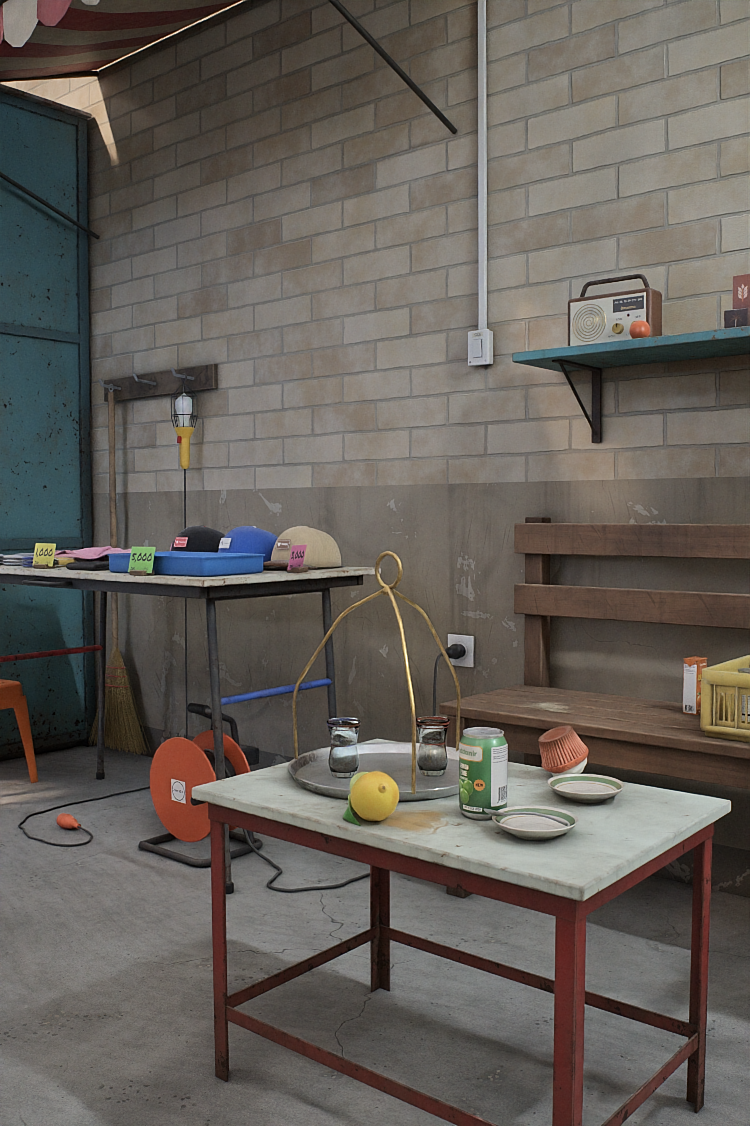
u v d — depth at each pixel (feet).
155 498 11.775
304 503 10.263
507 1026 5.663
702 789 7.733
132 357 11.936
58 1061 5.286
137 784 10.838
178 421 11.453
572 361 7.726
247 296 10.656
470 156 8.808
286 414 10.368
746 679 6.227
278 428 10.450
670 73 7.621
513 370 8.636
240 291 10.720
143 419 11.853
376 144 9.466
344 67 9.671
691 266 7.599
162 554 8.609
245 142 10.576
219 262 10.908
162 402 11.619
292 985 6.180
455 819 4.510
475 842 4.191
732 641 7.535
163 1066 5.248
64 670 12.348
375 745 5.757
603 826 4.392
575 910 3.765
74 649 10.640
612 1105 4.874
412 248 9.256
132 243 11.848
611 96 7.939
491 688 8.927
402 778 5.179
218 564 7.617
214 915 5.092
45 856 8.528
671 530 7.483
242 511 10.848
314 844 4.612
